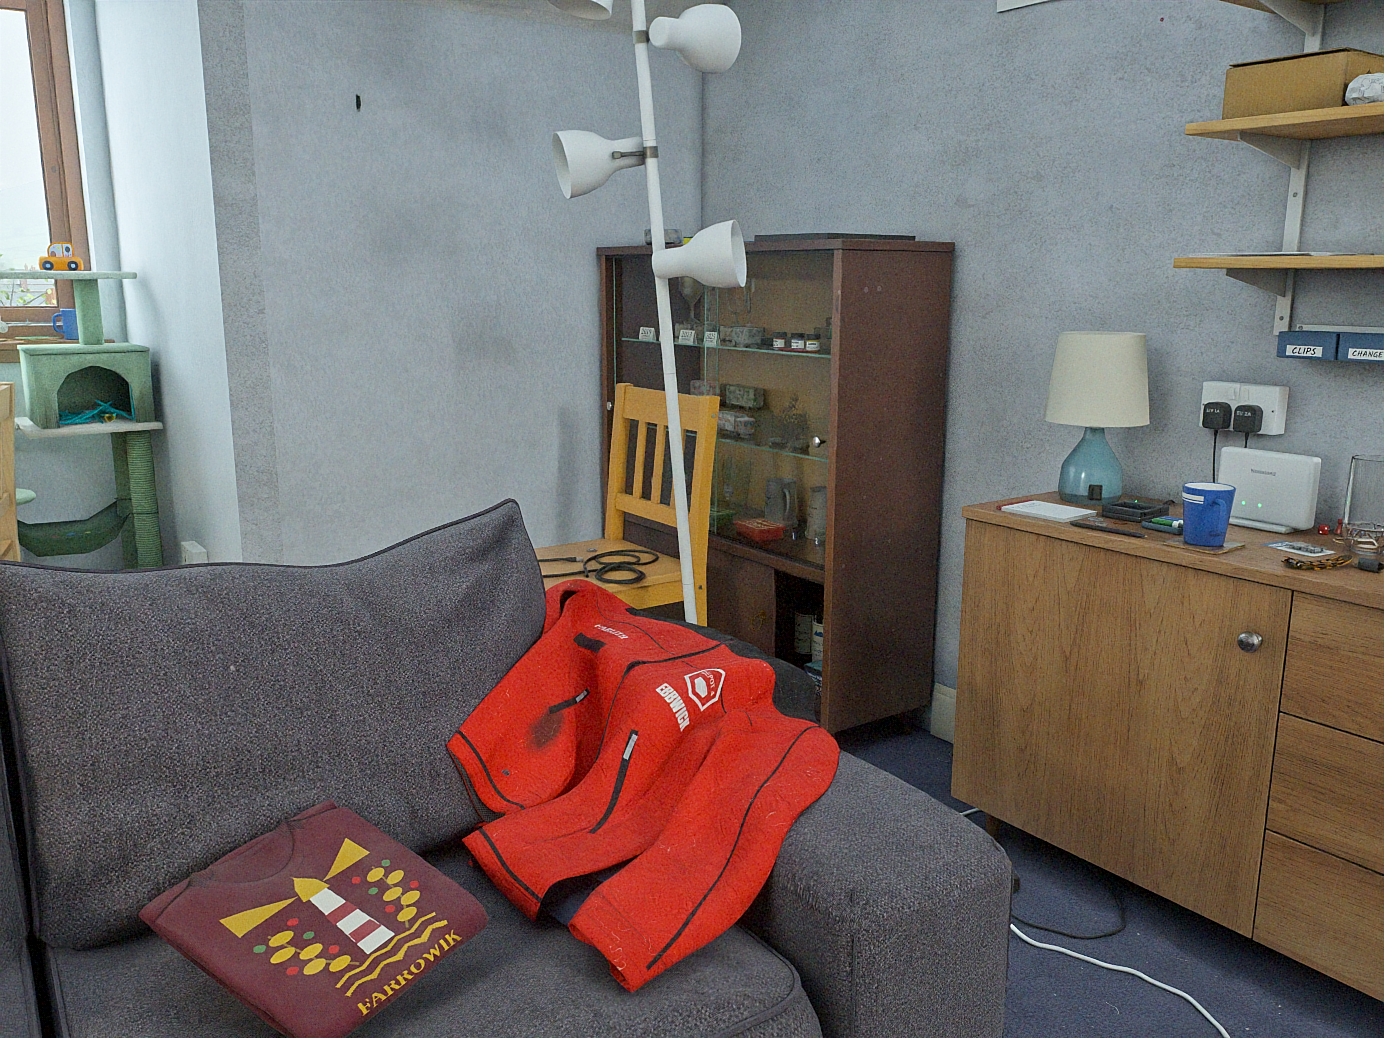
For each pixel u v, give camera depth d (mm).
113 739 1287
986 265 2609
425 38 2882
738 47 2247
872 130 2845
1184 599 1877
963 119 2613
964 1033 1284
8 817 1295
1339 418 2020
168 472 3452
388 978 1105
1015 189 2520
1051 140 2430
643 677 1550
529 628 1583
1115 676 2002
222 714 1335
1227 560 1810
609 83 3202
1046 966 1933
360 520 3002
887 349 2592
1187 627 1878
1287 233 2044
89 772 1280
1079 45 2349
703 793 1375
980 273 2626
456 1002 1148
